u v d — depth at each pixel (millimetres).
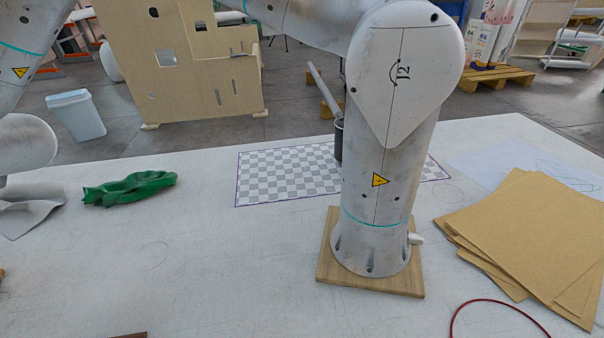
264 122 2772
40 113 3275
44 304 491
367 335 423
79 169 843
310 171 772
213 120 2872
